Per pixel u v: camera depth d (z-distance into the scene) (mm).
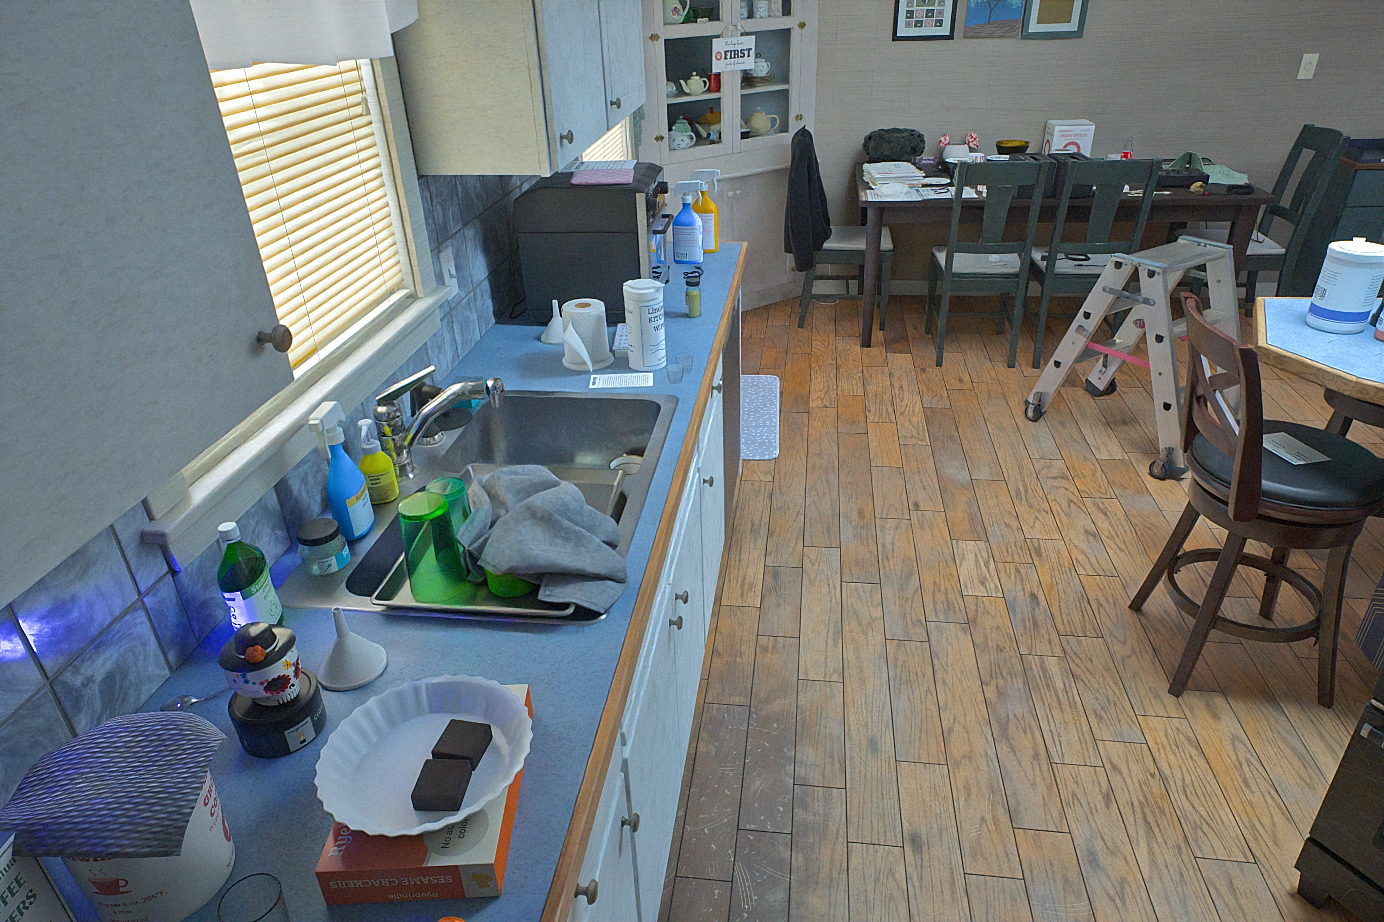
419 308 1975
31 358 669
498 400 1714
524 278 2419
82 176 709
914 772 2243
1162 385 3358
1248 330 4720
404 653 1309
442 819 943
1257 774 2213
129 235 757
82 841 849
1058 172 4119
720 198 4838
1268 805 2134
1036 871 1996
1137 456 3597
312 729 1159
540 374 2192
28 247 663
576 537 1418
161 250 794
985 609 2789
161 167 791
